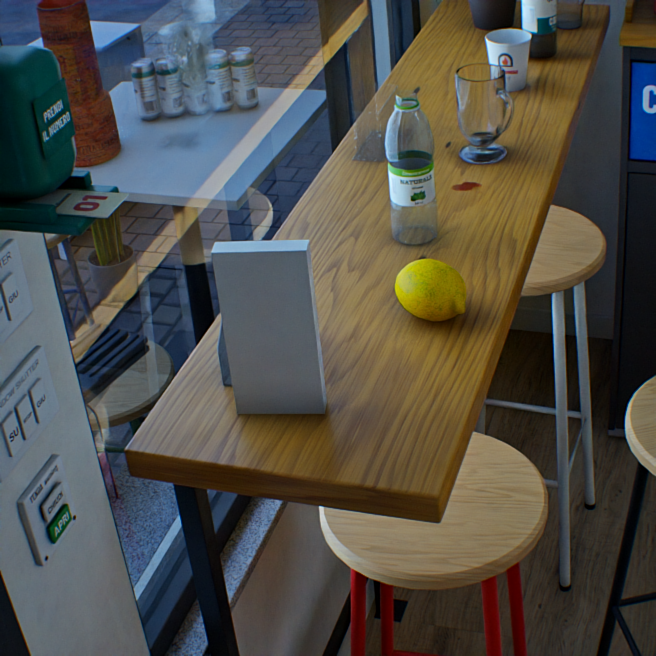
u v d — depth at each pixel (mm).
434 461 1260
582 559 2556
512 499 1641
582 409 2526
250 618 1830
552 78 2110
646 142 2422
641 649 2321
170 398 1400
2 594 1125
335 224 1720
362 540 1602
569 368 3151
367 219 1724
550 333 3296
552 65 2163
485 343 1434
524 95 2055
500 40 2088
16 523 1164
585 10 2408
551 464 2833
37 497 1179
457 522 1614
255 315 1286
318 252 1656
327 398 1372
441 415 1325
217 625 1581
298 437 1316
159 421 1364
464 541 1581
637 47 2314
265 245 1251
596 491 2736
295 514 1989
